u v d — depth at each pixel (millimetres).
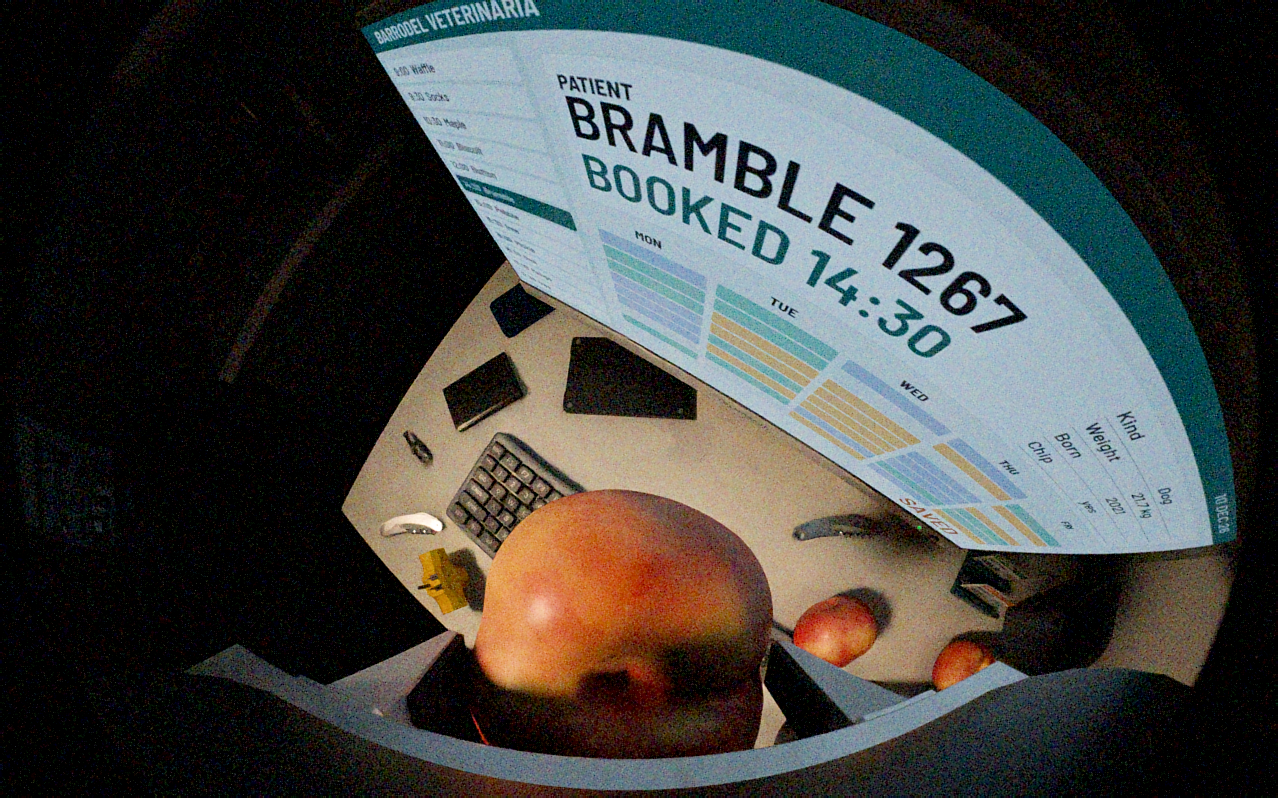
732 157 103
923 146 59
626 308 280
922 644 341
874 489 287
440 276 869
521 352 499
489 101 130
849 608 317
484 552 436
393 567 440
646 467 444
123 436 566
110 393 575
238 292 470
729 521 418
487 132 156
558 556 72
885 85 52
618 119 112
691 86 85
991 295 78
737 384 282
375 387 858
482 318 521
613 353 466
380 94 423
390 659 60
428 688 57
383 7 78
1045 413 89
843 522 394
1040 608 258
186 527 706
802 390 222
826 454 290
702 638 67
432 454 476
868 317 130
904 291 105
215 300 448
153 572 508
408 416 495
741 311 188
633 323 300
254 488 1308
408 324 859
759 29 57
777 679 76
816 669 68
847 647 292
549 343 498
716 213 134
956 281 85
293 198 488
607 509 83
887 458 221
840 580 383
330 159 535
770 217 119
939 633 340
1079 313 53
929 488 212
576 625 64
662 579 70
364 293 688
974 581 326
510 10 76
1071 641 222
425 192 677
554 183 175
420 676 58
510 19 80
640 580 69
